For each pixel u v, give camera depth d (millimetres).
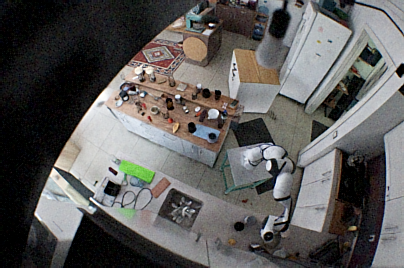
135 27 471
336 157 1583
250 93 2417
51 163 350
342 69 1774
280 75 3072
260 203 2233
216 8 3433
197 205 1571
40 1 143
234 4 3321
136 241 356
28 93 227
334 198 1379
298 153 2558
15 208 219
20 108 216
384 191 993
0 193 172
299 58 2181
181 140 1972
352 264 907
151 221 602
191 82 3202
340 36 1491
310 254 1111
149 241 365
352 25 1392
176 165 2492
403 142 722
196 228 1324
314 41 1804
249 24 3495
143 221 533
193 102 1993
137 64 3482
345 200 1316
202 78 3249
